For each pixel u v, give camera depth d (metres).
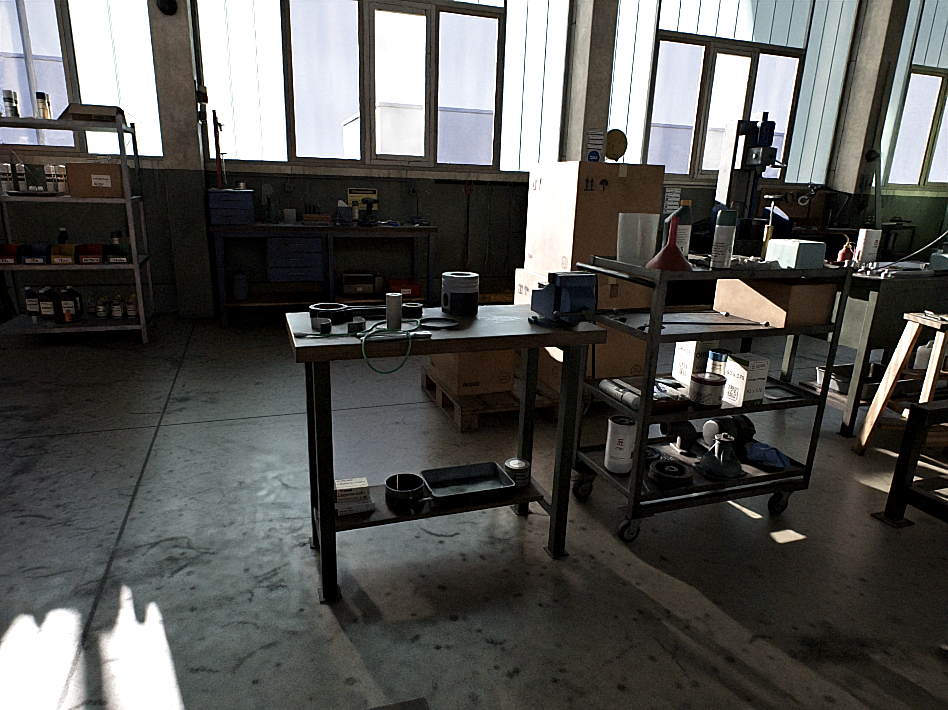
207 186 5.650
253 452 2.902
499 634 1.770
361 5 5.726
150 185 5.495
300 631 1.757
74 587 1.913
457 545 2.203
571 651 1.714
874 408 2.980
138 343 4.729
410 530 2.289
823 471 2.893
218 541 2.180
